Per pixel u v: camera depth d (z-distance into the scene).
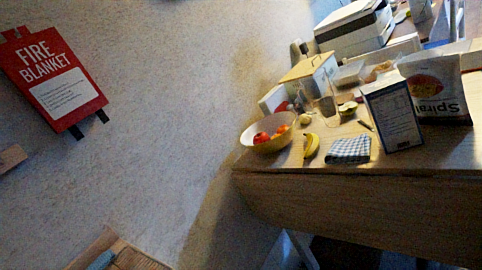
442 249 0.706
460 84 0.627
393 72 0.888
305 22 1.712
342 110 0.990
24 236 0.670
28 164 0.688
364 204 0.772
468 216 0.609
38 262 0.684
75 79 0.749
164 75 0.983
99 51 0.833
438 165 0.614
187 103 1.040
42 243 0.693
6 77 0.675
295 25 1.628
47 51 0.709
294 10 1.636
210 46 1.147
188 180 1.011
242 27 1.298
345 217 0.854
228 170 1.152
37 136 0.706
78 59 0.790
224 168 1.138
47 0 0.752
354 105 0.976
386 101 0.658
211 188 1.081
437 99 0.663
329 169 0.802
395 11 1.972
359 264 1.275
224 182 1.130
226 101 1.181
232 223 1.139
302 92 1.304
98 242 0.764
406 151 0.700
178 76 1.023
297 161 0.915
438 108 0.676
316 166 0.838
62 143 0.743
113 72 0.857
